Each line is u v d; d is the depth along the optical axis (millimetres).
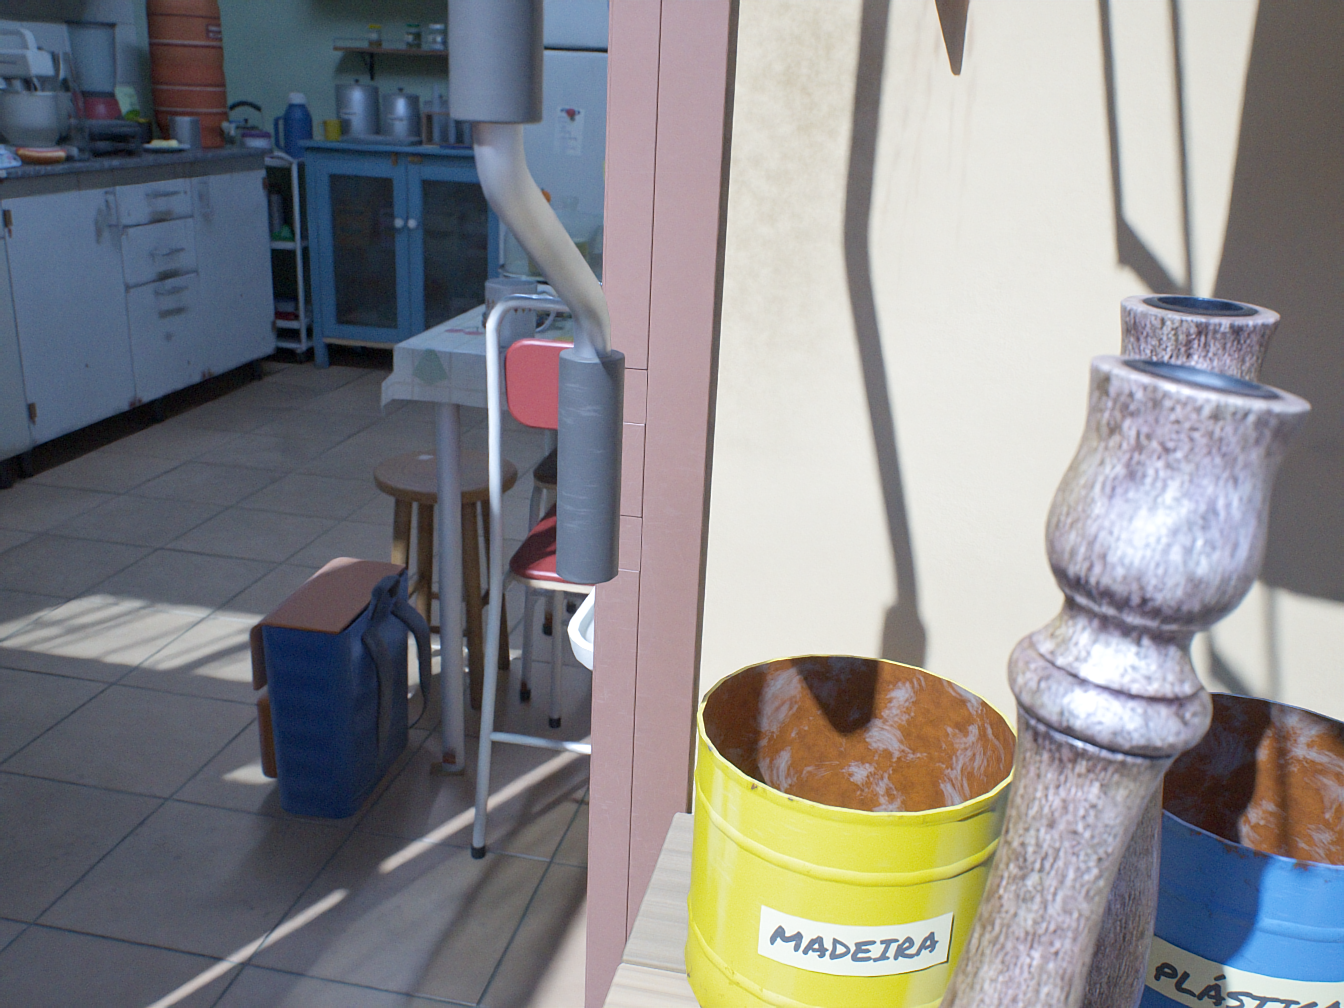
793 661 557
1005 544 581
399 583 2061
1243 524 237
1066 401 556
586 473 420
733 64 541
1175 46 504
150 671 2465
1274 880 429
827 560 602
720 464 598
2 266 3267
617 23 538
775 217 557
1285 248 518
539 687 2476
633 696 640
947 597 595
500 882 1876
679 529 606
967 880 464
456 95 296
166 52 4175
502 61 290
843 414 578
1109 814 259
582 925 1790
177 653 2545
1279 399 238
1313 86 498
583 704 2418
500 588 1840
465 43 290
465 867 1907
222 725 2279
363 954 1711
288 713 1954
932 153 535
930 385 566
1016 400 560
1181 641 251
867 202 547
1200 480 234
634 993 520
